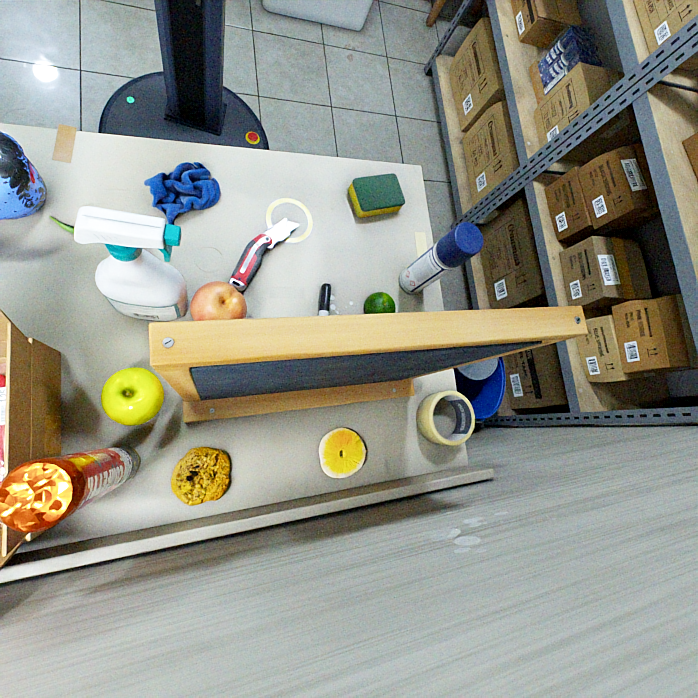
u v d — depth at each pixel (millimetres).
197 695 227
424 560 380
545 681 204
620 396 1423
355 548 437
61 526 540
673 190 1051
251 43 1817
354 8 1909
